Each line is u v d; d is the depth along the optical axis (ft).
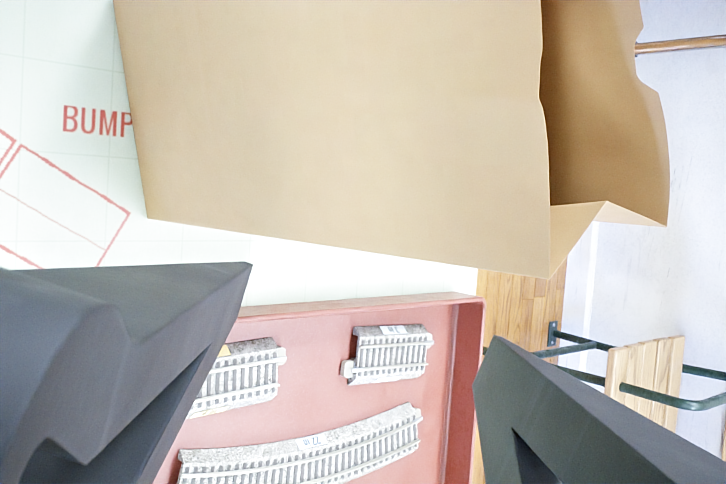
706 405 5.133
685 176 6.661
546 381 0.326
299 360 1.745
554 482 0.329
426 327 2.030
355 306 1.724
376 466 1.911
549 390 0.322
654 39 6.886
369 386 1.907
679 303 6.696
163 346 0.237
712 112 6.485
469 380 2.064
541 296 7.282
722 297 6.413
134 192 1.445
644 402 5.857
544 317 7.353
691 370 6.215
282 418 1.728
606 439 0.272
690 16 6.635
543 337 7.377
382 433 1.914
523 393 0.344
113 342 0.179
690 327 6.620
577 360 7.433
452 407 2.111
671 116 6.761
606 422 0.280
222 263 0.357
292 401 1.743
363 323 1.870
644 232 6.950
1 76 1.265
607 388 5.477
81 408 0.172
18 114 1.290
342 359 1.835
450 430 2.116
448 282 2.092
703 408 5.123
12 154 1.290
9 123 1.281
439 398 2.096
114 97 1.400
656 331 6.857
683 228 6.672
